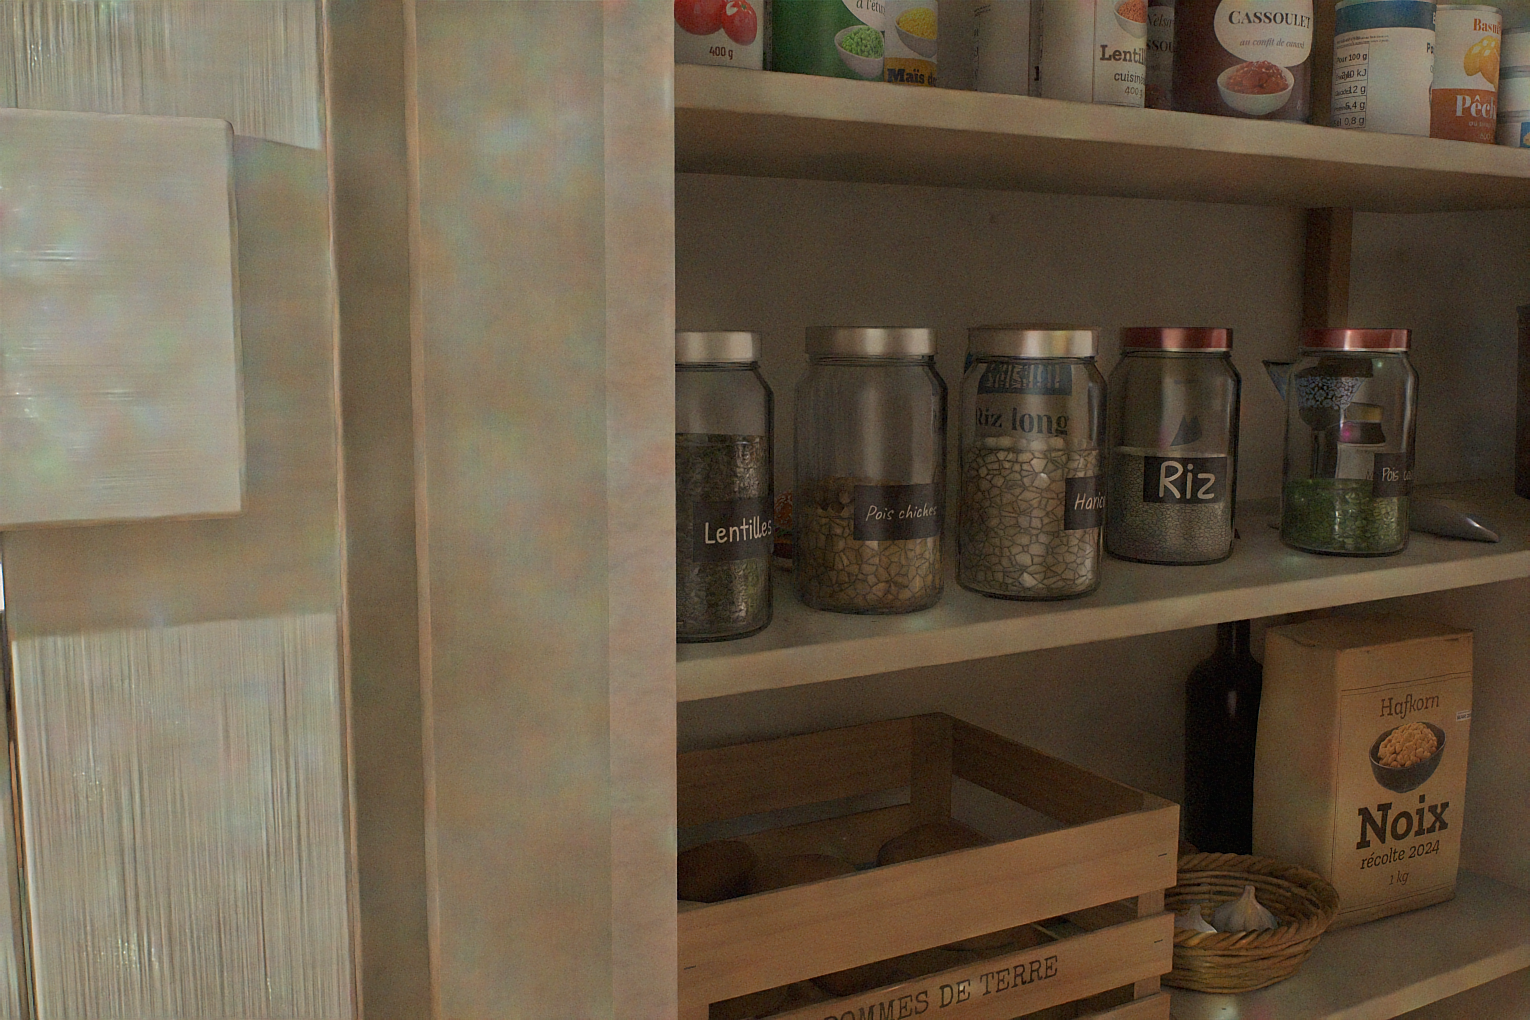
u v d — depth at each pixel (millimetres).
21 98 402
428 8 468
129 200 400
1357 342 1203
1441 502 1578
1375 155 1105
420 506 492
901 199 1332
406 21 472
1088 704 1523
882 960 1037
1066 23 1041
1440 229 1718
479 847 511
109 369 403
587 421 512
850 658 916
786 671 893
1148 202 1482
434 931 510
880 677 1384
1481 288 1770
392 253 483
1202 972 1226
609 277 547
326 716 462
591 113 500
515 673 510
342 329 478
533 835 521
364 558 491
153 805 441
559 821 525
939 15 1329
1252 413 1594
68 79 407
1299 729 1366
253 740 452
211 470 418
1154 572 1151
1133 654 1547
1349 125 1173
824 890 954
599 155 503
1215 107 1086
